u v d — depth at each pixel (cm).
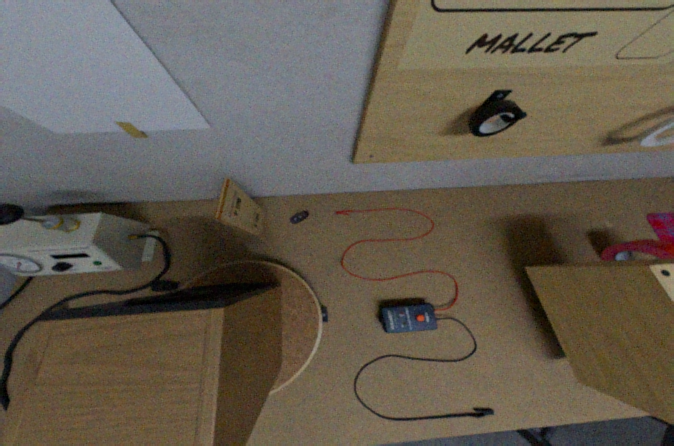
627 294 32.9
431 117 29.8
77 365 18.9
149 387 18.5
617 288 33.9
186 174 44.9
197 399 18.2
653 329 30.6
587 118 32.3
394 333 48.1
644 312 31.3
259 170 45.2
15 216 33.6
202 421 17.7
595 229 59.1
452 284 52.5
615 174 61.7
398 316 46.8
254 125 31.4
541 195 62.9
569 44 20.6
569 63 22.7
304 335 44.1
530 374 45.7
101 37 18.5
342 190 60.1
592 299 37.3
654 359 30.8
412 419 42.1
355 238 56.4
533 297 51.8
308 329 44.5
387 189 61.7
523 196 62.6
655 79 25.7
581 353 39.9
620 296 33.7
